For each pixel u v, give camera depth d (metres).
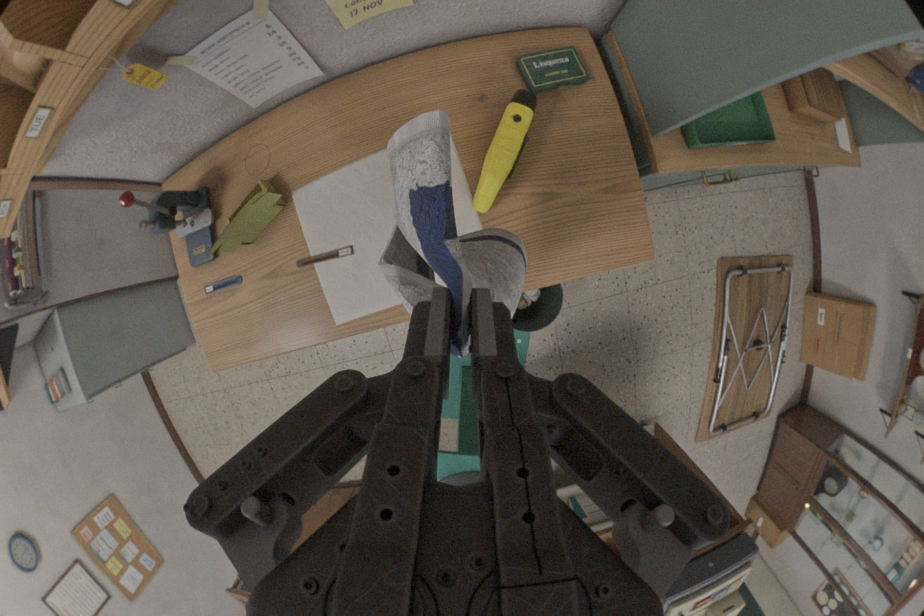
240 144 0.463
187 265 0.524
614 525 0.061
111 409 1.222
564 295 1.419
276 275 0.525
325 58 0.375
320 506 1.499
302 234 0.506
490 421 0.070
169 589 1.037
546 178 0.473
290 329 0.550
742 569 0.571
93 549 0.654
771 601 1.184
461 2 0.319
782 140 0.405
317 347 1.521
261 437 0.063
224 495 0.051
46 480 0.544
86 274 0.793
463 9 0.337
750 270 1.287
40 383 0.696
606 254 0.499
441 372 0.089
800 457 1.252
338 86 0.439
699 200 1.269
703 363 1.482
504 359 0.085
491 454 0.058
